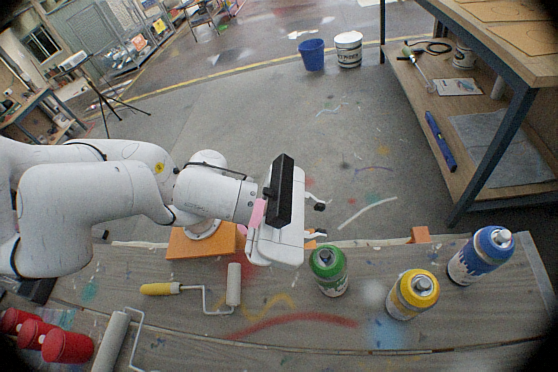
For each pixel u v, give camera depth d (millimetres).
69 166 246
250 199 374
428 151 1437
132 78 4276
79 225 246
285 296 524
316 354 434
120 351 524
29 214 205
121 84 4271
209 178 375
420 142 1499
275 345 464
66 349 458
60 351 442
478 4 723
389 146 1551
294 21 3694
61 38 3947
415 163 1411
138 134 2660
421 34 2416
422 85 1555
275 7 4648
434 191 1261
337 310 477
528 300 364
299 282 537
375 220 1262
